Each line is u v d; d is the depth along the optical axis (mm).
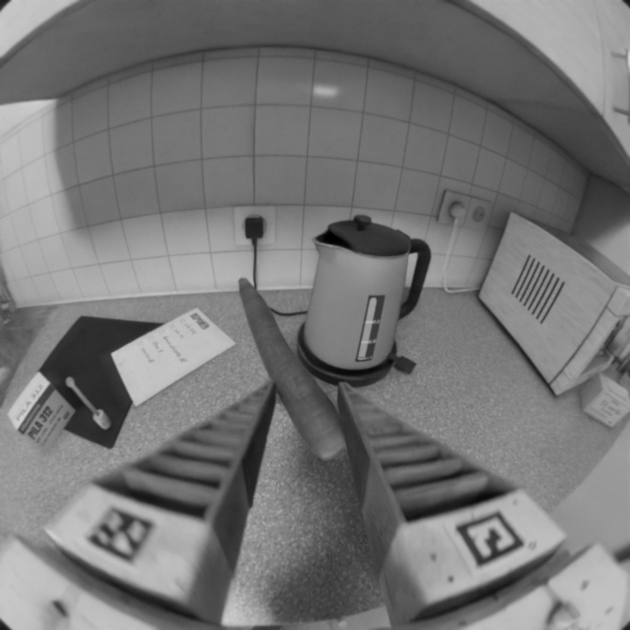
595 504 365
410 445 88
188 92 305
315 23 192
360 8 143
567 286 344
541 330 417
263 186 452
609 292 244
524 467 270
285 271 580
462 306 612
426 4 106
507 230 499
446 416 357
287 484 270
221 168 414
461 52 191
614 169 264
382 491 58
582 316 309
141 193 403
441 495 55
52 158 279
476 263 649
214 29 185
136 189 395
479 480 55
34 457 191
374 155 441
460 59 215
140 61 222
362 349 363
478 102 364
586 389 353
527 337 458
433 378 420
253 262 552
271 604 147
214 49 262
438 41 183
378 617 503
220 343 446
